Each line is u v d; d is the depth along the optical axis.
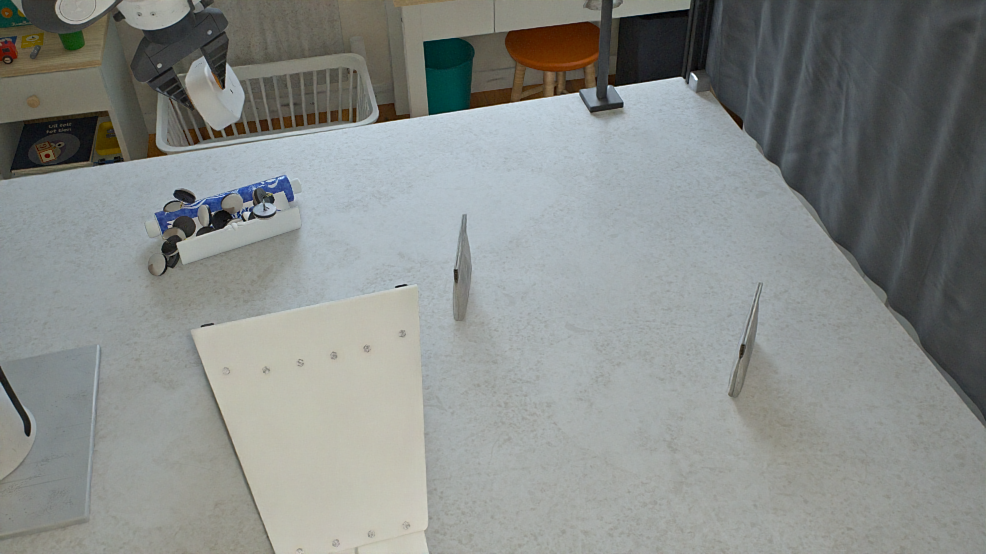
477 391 1.181
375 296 1.047
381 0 2.904
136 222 1.446
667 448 1.110
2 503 1.063
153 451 1.125
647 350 1.226
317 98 2.891
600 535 1.027
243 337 1.015
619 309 1.283
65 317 1.297
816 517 1.037
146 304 1.312
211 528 1.045
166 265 1.345
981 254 1.085
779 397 1.163
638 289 1.311
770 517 1.039
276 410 0.992
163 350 1.246
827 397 1.161
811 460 1.093
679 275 1.330
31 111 2.518
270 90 2.943
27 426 1.107
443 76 2.822
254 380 1.001
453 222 1.429
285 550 0.945
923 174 1.170
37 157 2.745
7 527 1.040
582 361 1.214
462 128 1.615
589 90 1.672
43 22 1.017
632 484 1.074
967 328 1.134
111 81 2.596
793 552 1.007
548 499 1.062
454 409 1.161
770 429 1.127
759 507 1.048
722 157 1.535
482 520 1.044
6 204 1.487
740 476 1.079
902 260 1.233
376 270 1.353
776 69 1.460
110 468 1.108
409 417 1.004
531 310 1.285
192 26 1.171
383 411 1.004
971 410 1.265
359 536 0.957
